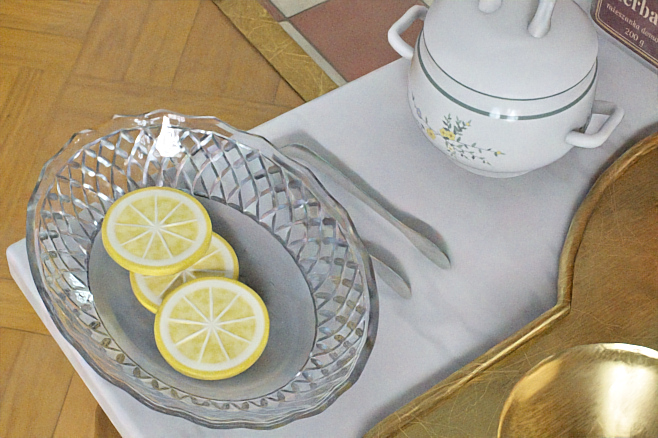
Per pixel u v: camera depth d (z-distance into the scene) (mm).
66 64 1841
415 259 731
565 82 708
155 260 702
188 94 1816
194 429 664
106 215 718
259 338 680
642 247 738
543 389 637
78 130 1771
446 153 745
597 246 737
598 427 650
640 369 643
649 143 775
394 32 763
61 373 1552
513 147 724
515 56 707
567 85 708
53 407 1525
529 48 709
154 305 691
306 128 783
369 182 761
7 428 1506
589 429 650
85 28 1883
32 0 1914
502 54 707
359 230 741
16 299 1610
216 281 694
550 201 758
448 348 698
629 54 828
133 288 698
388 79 809
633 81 817
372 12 1923
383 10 1926
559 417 644
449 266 720
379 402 677
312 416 671
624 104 805
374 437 655
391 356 694
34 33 1874
